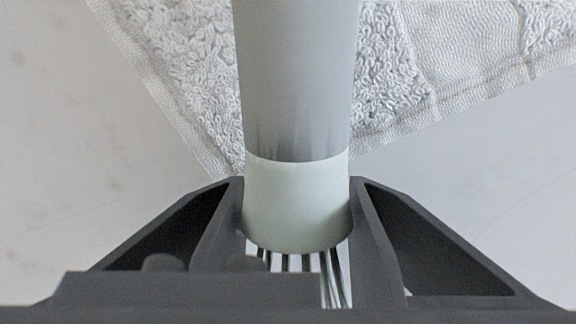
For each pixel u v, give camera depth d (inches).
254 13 2.45
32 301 5.69
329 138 2.80
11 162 4.55
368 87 3.73
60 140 4.37
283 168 2.83
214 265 2.53
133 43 3.65
